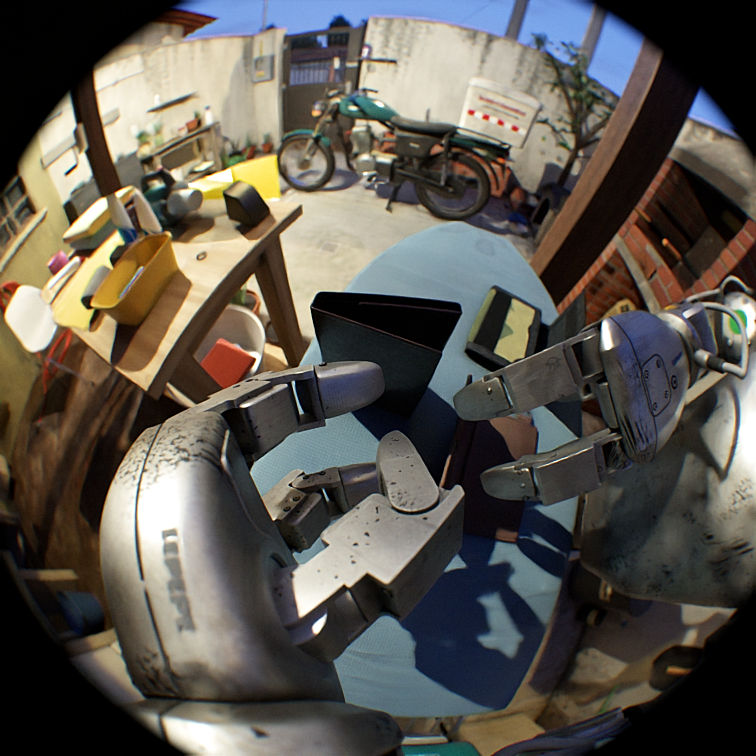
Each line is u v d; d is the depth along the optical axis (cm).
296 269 146.0
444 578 17.2
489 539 19.1
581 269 41.2
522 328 28.4
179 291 31.3
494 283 33.9
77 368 91.9
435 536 5.5
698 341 7.9
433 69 139.0
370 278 30.9
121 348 25.6
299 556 16.9
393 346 14.6
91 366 95.7
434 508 6.2
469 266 34.8
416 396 18.9
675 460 11.9
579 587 73.4
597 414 126.5
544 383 11.6
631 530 14.0
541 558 18.4
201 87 102.9
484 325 28.1
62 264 29.1
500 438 22.7
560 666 54.5
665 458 13.3
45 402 71.4
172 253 30.2
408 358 15.0
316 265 149.3
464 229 40.1
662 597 6.7
